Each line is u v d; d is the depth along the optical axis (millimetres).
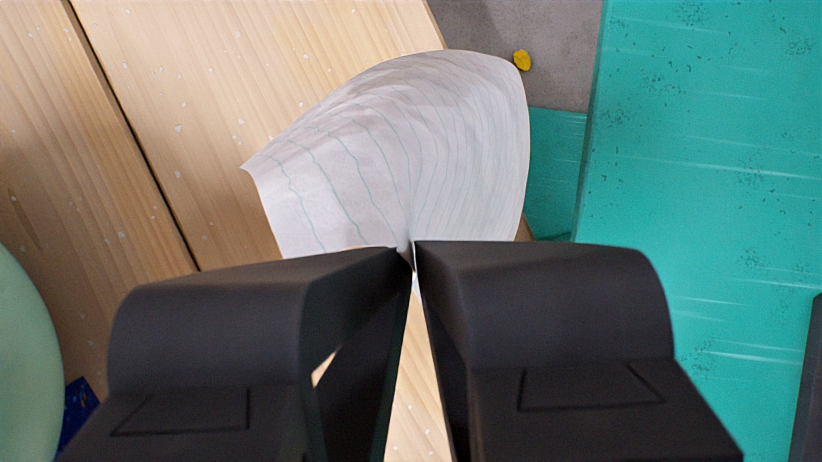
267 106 301
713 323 265
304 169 132
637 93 261
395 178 127
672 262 264
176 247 305
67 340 308
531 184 1033
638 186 263
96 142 303
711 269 264
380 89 185
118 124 303
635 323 53
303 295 56
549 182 1032
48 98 303
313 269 71
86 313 307
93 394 308
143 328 56
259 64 300
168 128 302
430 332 108
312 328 59
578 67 1035
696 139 262
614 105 262
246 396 53
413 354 305
